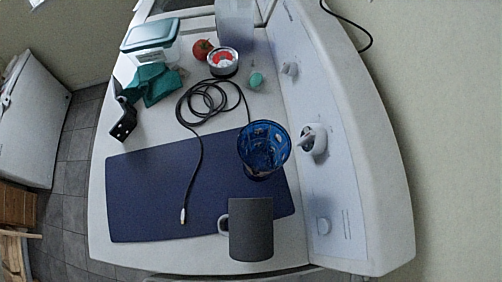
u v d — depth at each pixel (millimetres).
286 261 328
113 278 967
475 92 125
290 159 414
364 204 223
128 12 1069
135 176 397
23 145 898
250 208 295
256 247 274
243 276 377
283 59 467
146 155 417
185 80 502
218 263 329
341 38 334
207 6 636
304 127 338
